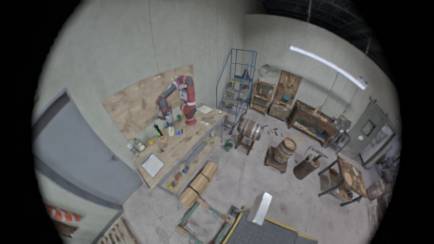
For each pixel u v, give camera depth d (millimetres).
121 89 712
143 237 848
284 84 2534
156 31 681
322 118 1958
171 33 843
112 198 936
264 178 1760
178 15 726
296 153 2143
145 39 645
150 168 979
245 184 1701
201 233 1085
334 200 998
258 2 1784
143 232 914
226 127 2857
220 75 2291
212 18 1140
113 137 796
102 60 384
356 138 1269
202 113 1783
